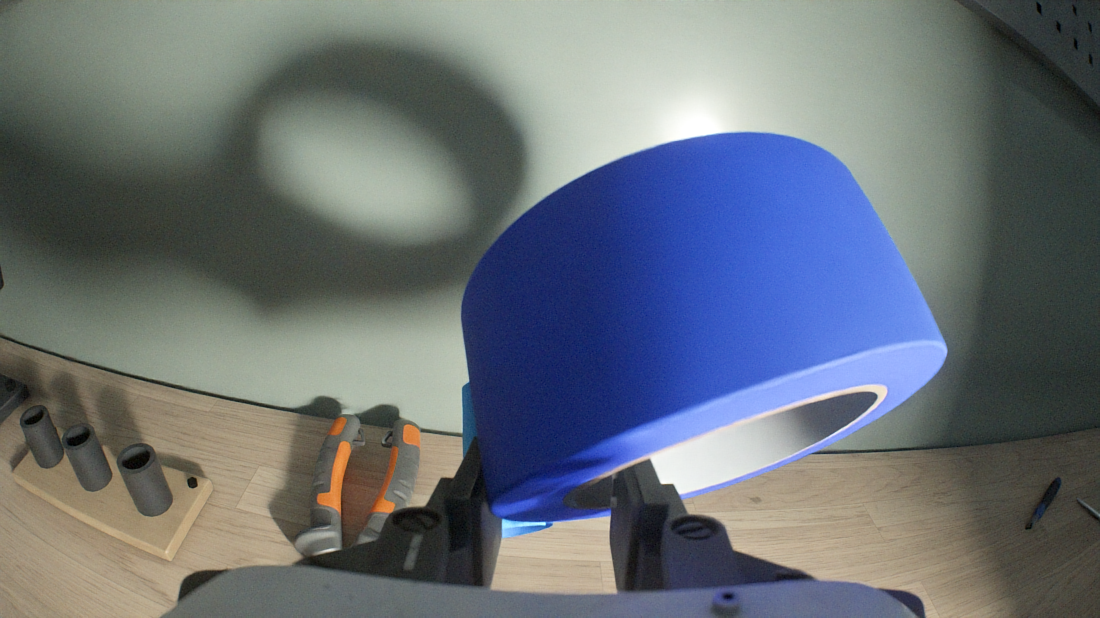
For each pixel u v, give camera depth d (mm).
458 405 388
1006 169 305
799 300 72
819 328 69
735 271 76
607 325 80
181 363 373
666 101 298
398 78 290
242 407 370
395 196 321
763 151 88
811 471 383
